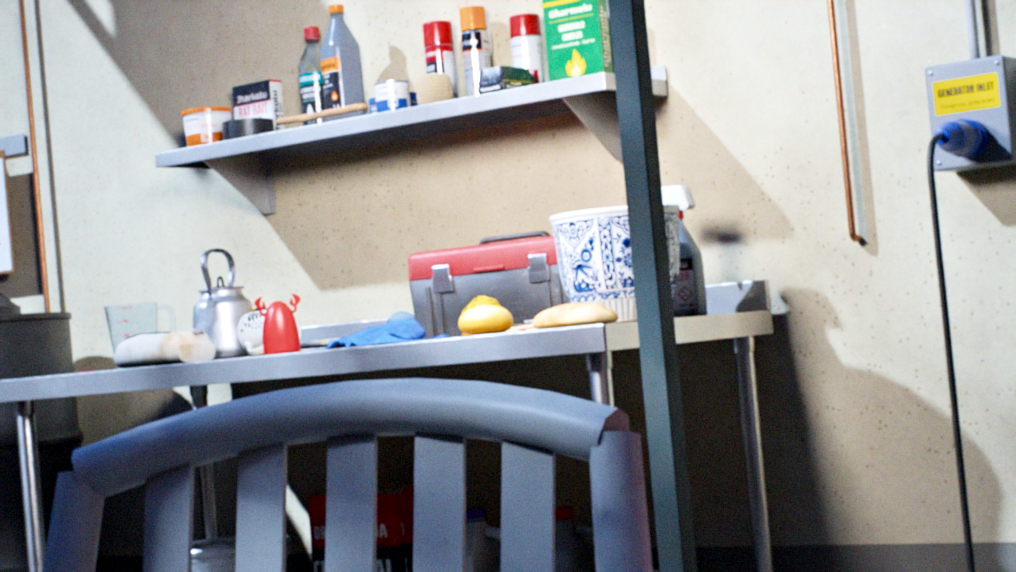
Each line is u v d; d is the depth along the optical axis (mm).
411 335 3570
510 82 3853
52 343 4485
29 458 4044
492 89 3852
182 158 4304
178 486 1308
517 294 3738
